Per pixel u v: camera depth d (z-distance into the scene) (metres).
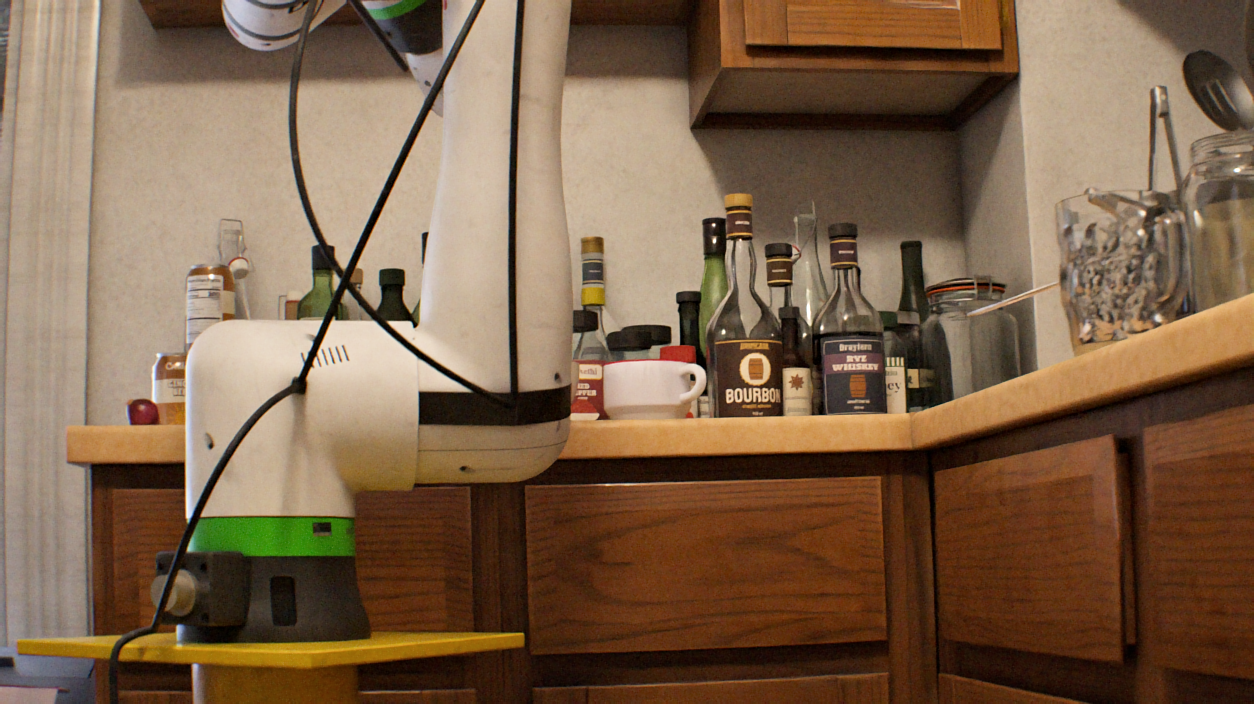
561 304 1.335
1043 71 2.172
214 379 1.255
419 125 1.129
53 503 2.137
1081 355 1.248
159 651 1.147
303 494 1.250
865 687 1.667
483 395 1.275
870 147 2.422
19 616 2.104
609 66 2.377
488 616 1.638
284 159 2.280
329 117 2.300
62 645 1.185
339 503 1.278
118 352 2.201
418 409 1.283
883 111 2.394
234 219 2.256
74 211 2.201
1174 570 1.078
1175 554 1.077
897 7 2.113
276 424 1.248
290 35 1.638
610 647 1.637
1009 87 2.205
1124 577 1.188
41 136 2.213
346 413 1.267
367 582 1.603
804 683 1.658
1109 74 2.187
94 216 2.223
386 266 2.281
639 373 1.716
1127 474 1.200
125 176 2.239
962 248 2.421
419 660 1.620
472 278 1.300
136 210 2.234
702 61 2.248
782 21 2.084
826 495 1.693
